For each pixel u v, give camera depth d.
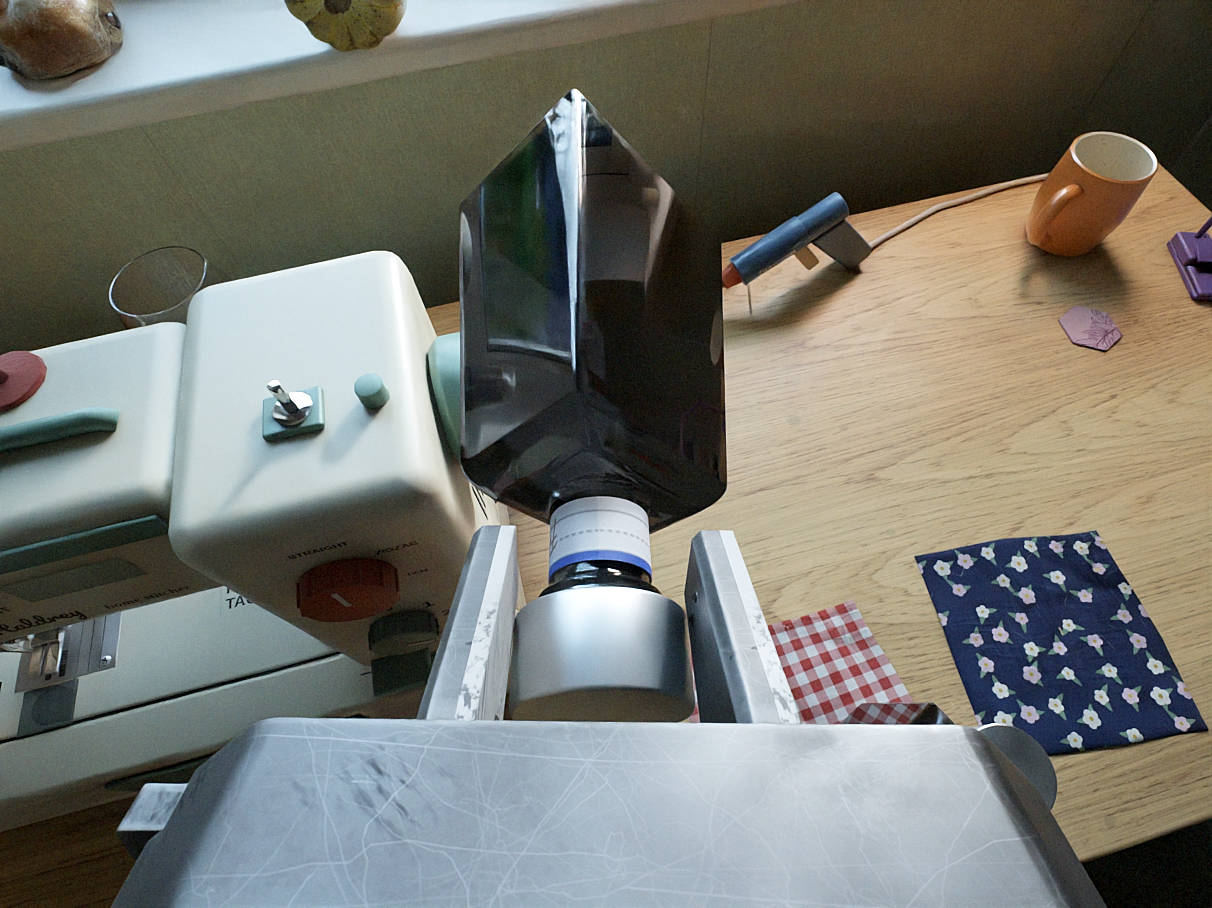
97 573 0.275
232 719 0.405
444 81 0.601
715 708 0.113
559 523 0.157
